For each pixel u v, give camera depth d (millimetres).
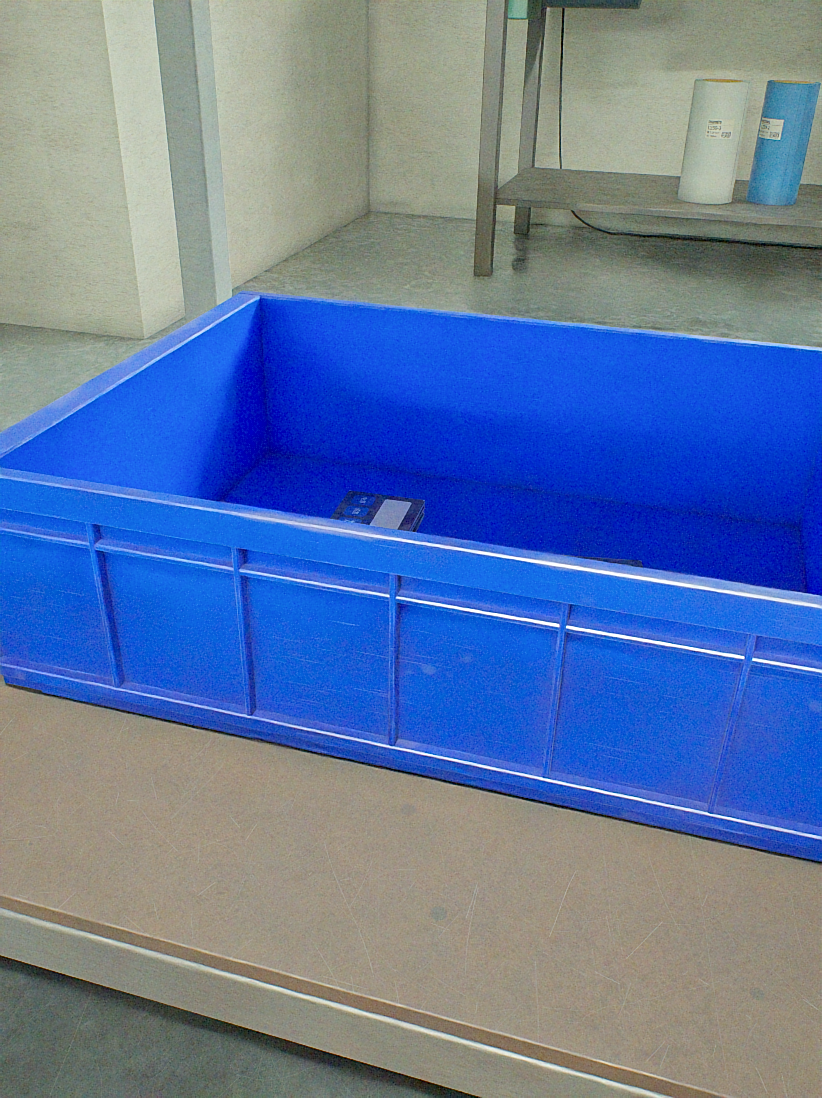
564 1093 441
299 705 574
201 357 789
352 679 552
